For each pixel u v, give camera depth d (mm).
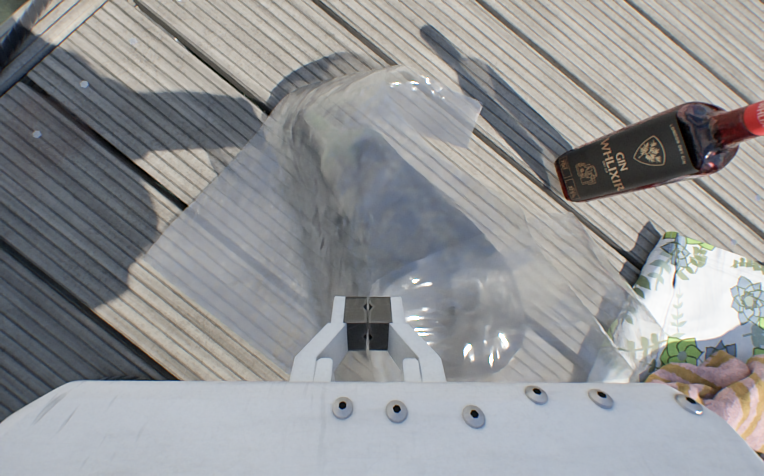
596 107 344
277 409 87
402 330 121
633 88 351
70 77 294
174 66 304
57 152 287
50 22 297
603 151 270
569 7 352
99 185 288
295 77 314
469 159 324
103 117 294
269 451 78
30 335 271
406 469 75
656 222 338
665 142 223
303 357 109
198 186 296
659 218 339
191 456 77
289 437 81
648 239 335
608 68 350
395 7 332
